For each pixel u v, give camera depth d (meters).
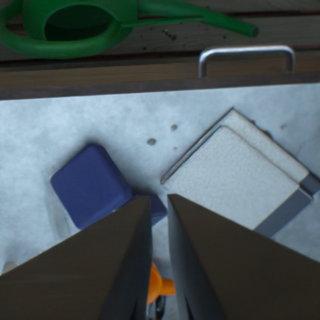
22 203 0.603
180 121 0.562
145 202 0.097
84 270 0.071
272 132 0.565
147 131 0.566
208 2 1.217
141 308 0.089
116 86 0.565
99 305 0.062
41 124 0.565
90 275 0.070
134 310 0.084
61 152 0.577
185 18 1.054
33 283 0.068
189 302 0.080
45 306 0.062
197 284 0.072
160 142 0.571
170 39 1.252
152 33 1.247
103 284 0.067
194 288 0.075
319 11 1.441
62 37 1.196
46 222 0.612
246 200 0.581
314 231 0.614
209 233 0.079
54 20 1.236
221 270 0.067
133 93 0.551
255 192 0.577
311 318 0.053
